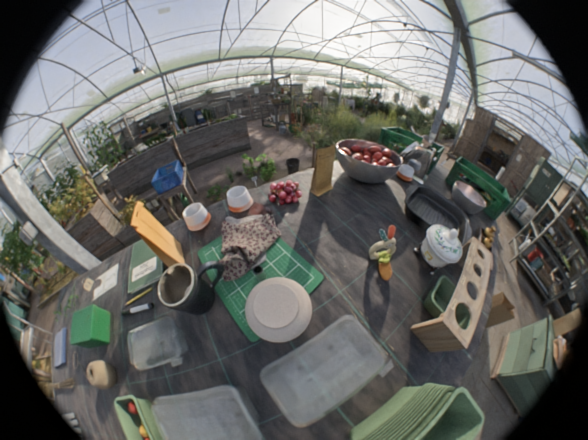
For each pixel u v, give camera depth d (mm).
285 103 3494
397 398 125
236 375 191
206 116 2147
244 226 432
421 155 566
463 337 124
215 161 2705
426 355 180
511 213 1283
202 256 379
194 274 248
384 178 522
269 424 124
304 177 642
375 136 2657
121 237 1128
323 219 469
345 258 372
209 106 5078
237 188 503
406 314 255
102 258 1028
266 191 579
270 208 511
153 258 352
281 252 388
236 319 271
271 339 192
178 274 267
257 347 235
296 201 514
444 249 255
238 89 5208
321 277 337
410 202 508
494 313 447
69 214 543
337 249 392
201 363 198
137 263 334
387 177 519
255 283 330
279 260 372
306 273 346
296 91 6554
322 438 99
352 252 383
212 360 207
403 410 85
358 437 78
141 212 263
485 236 328
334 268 355
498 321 403
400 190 575
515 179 1659
